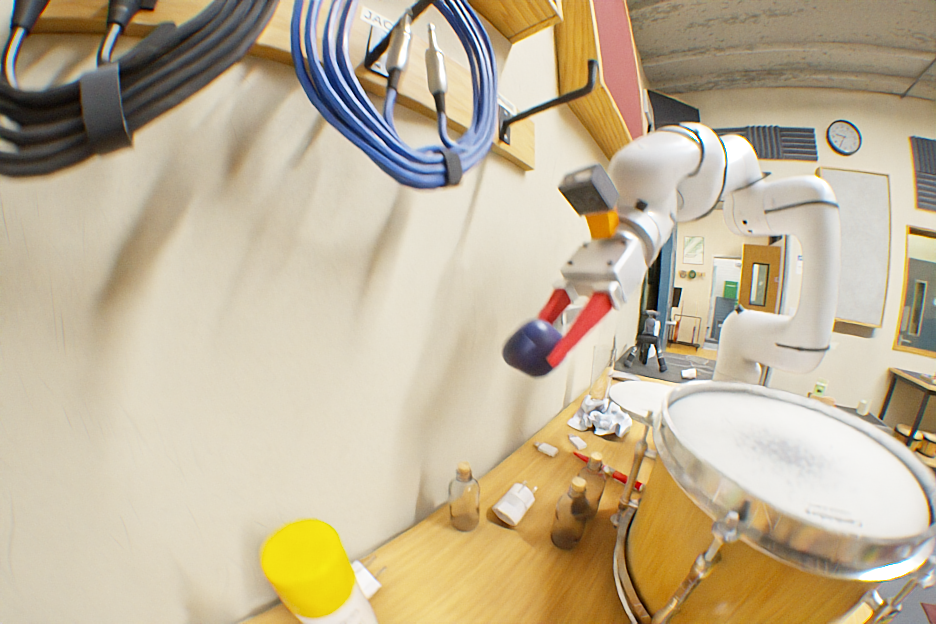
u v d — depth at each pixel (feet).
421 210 0.888
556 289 0.854
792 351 0.766
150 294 0.356
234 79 0.360
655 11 2.850
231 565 0.494
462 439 1.265
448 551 0.879
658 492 0.649
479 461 1.409
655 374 2.892
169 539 0.369
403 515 1.032
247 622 0.445
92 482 0.238
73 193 0.175
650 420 0.790
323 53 0.315
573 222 1.881
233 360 0.524
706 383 0.904
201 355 0.462
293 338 0.640
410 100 0.701
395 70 0.408
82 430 0.235
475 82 0.597
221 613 0.435
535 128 1.337
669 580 0.493
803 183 0.603
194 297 0.435
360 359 0.809
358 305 0.777
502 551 0.884
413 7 0.419
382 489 0.933
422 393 1.030
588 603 0.644
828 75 2.135
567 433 1.748
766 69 3.168
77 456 0.218
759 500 0.318
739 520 0.351
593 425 1.839
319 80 0.311
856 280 3.204
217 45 0.178
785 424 0.585
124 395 0.321
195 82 0.177
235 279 0.504
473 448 1.346
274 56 0.392
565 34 1.316
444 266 1.015
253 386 0.568
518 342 0.669
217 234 0.450
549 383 1.946
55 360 0.191
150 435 0.366
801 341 0.722
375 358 0.850
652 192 0.705
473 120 0.625
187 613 0.351
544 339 0.669
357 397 0.816
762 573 0.292
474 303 1.181
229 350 0.514
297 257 0.613
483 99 0.607
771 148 4.083
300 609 0.311
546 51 1.311
